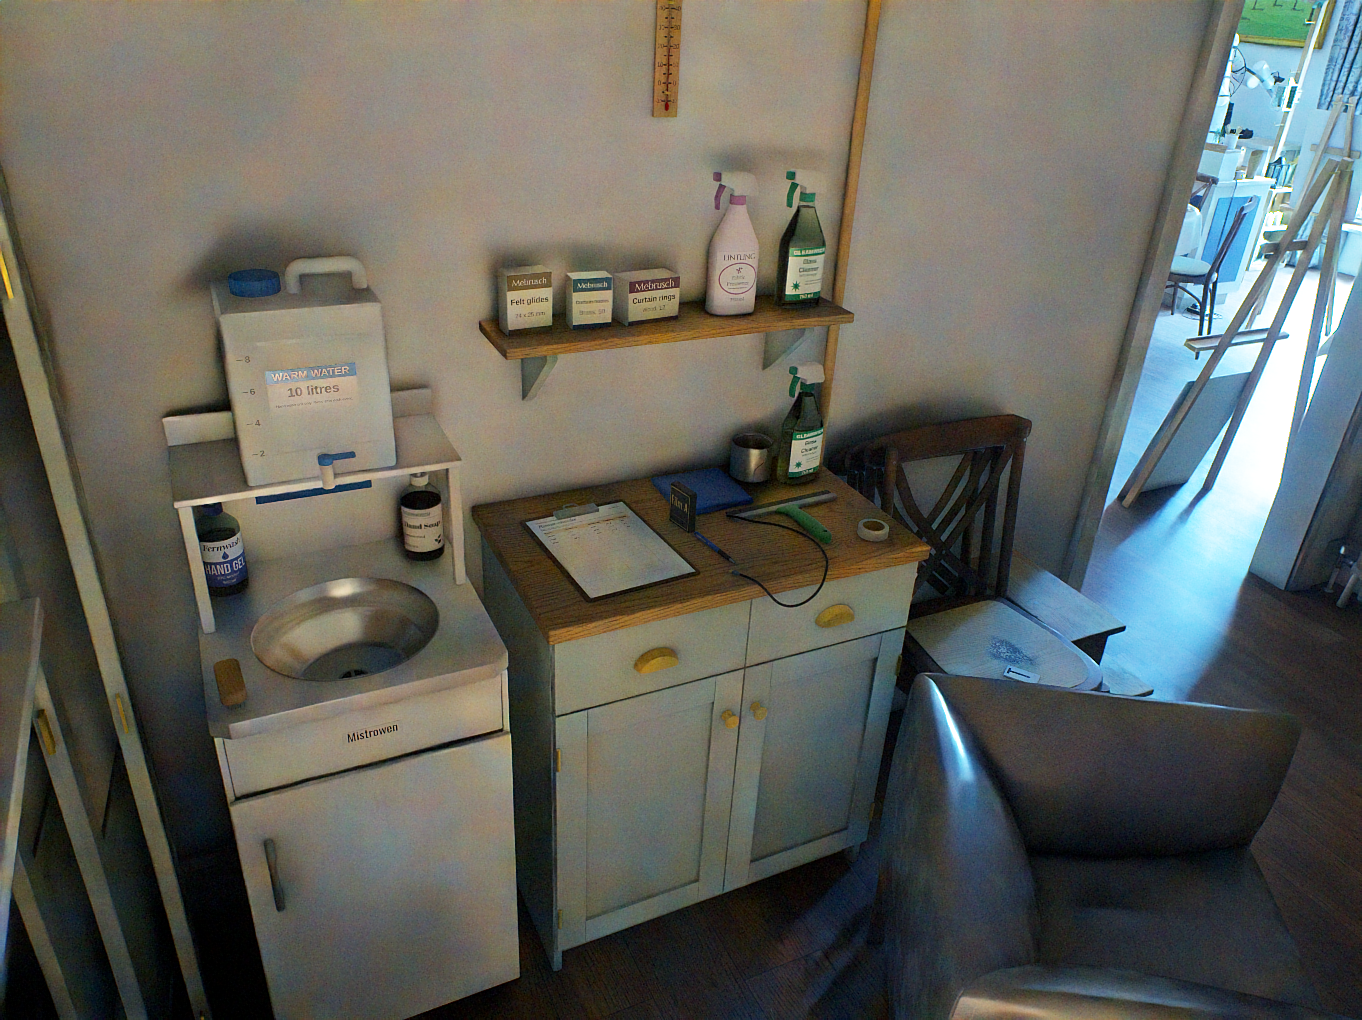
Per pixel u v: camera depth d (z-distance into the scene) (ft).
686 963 6.997
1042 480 9.076
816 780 7.142
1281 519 11.744
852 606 6.460
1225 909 5.614
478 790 5.616
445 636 5.461
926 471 8.376
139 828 5.758
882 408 7.852
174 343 5.425
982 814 5.184
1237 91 27.766
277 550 6.052
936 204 7.212
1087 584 11.765
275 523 5.971
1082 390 8.774
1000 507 8.989
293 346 4.917
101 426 5.450
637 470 7.105
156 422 5.563
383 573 5.985
